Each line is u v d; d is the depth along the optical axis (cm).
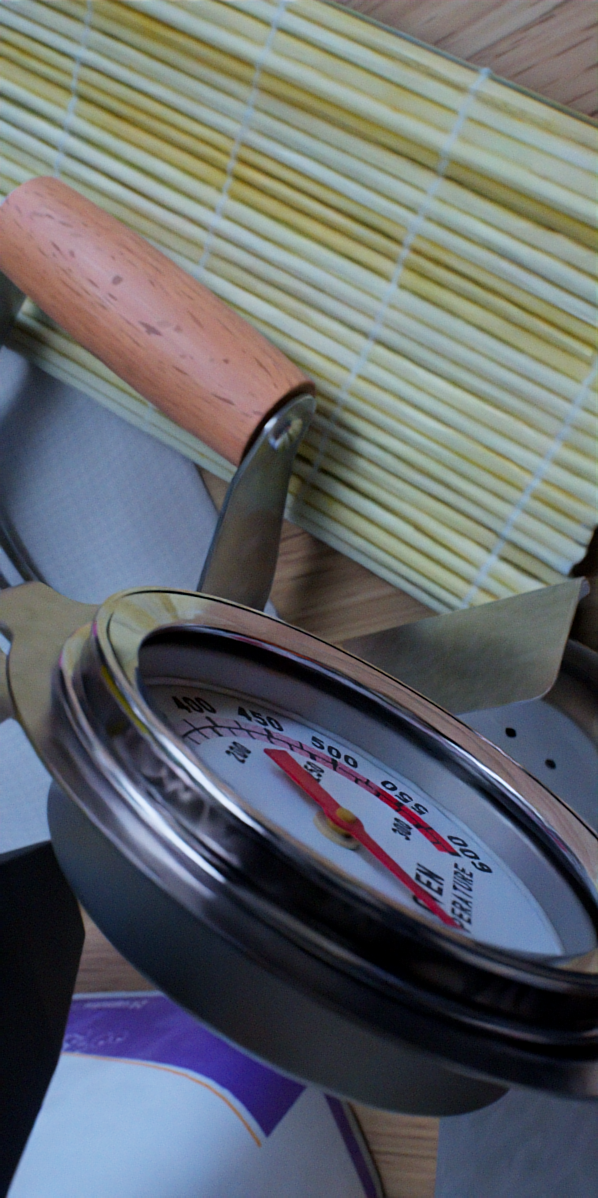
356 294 26.9
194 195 28.5
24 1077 8.8
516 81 24.4
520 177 23.7
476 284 25.3
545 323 24.7
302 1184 34.1
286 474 28.5
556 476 25.5
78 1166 30.8
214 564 27.4
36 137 30.5
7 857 9.3
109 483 34.0
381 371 27.2
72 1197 29.7
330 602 31.2
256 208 27.8
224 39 26.3
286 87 25.9
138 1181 30.3
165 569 33.9
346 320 27.3
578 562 25.9
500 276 24.8
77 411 33.8
